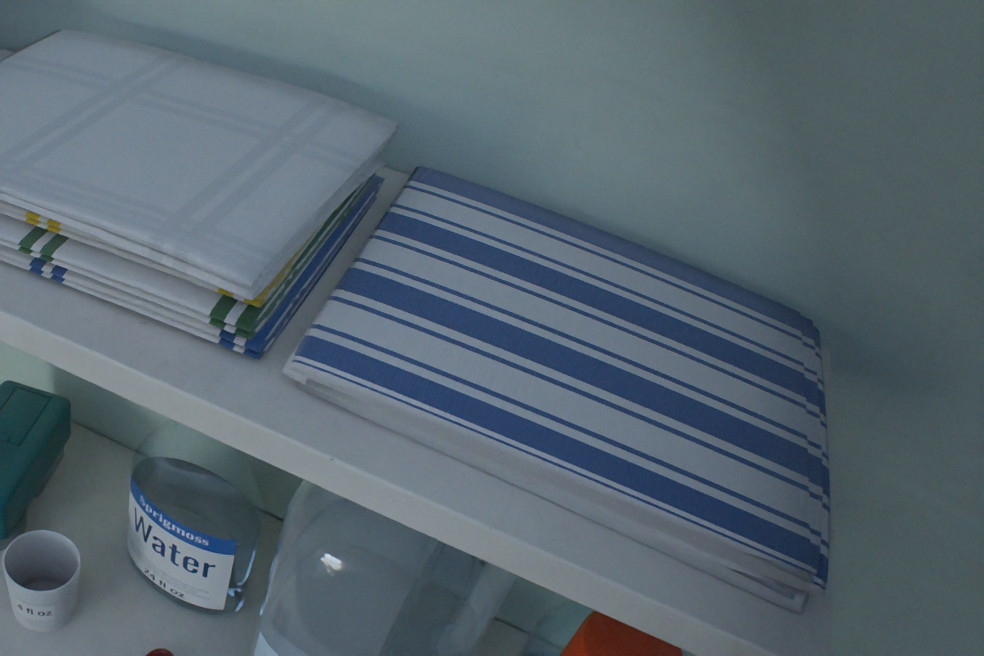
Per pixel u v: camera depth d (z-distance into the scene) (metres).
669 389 0.388
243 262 0.388
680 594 0.325
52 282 0.453
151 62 0.536
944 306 0.392
